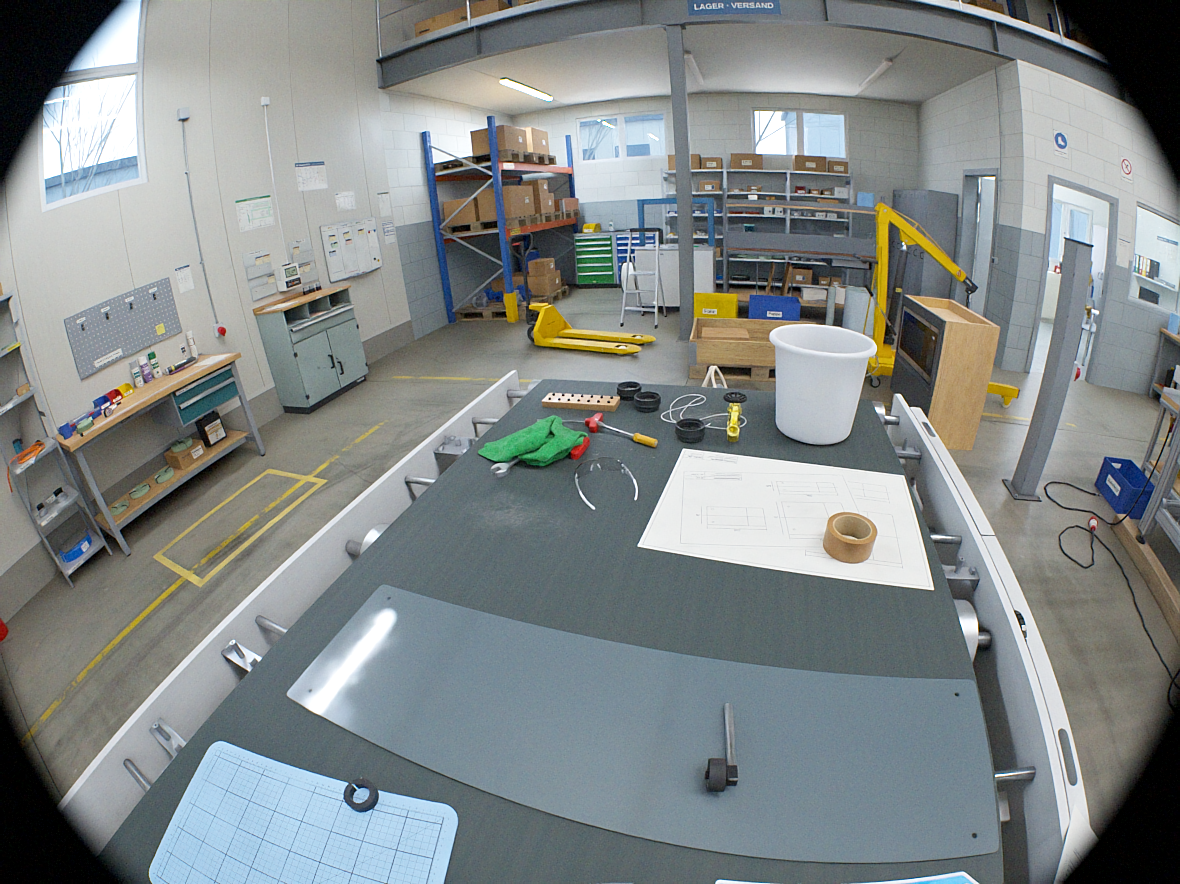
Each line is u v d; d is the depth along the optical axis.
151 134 2.299
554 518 1.076
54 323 1.946
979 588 0.793
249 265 3.576
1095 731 0.919
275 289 3.920
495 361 4.947
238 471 3.219
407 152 5.361
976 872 0.313
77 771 0.935
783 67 4.785
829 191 6.402
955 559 0.937
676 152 4.197
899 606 0.741
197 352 3.165
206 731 0.569
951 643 0.645
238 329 3.620
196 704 0.693
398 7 4.418
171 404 2.615
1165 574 1.248
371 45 4.257
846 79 4.907
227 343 3.529
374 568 0.952
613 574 0.904
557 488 1.183
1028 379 3.748
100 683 1.384
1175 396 1.609
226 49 2.615
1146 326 2.980
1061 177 2.854
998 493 2.268
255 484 3.022
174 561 2.248
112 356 2.469
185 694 0.672
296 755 0.562
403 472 1.356
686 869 0.428
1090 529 1.825
